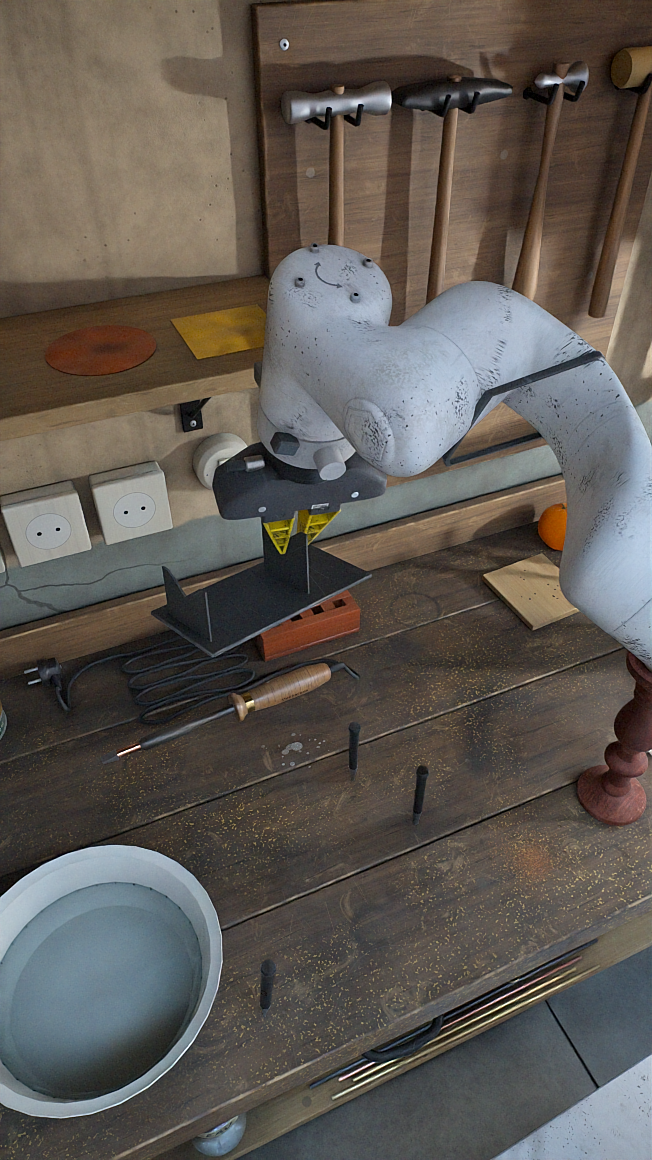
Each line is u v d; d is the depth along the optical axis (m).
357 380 0.444
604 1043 1.518
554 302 1.044
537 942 0.800
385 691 1.037
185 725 0.922
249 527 1.093
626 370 1.203
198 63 0.728
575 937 0.814
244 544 1.108
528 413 0.523
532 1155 0.797
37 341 0.755
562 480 1.264
